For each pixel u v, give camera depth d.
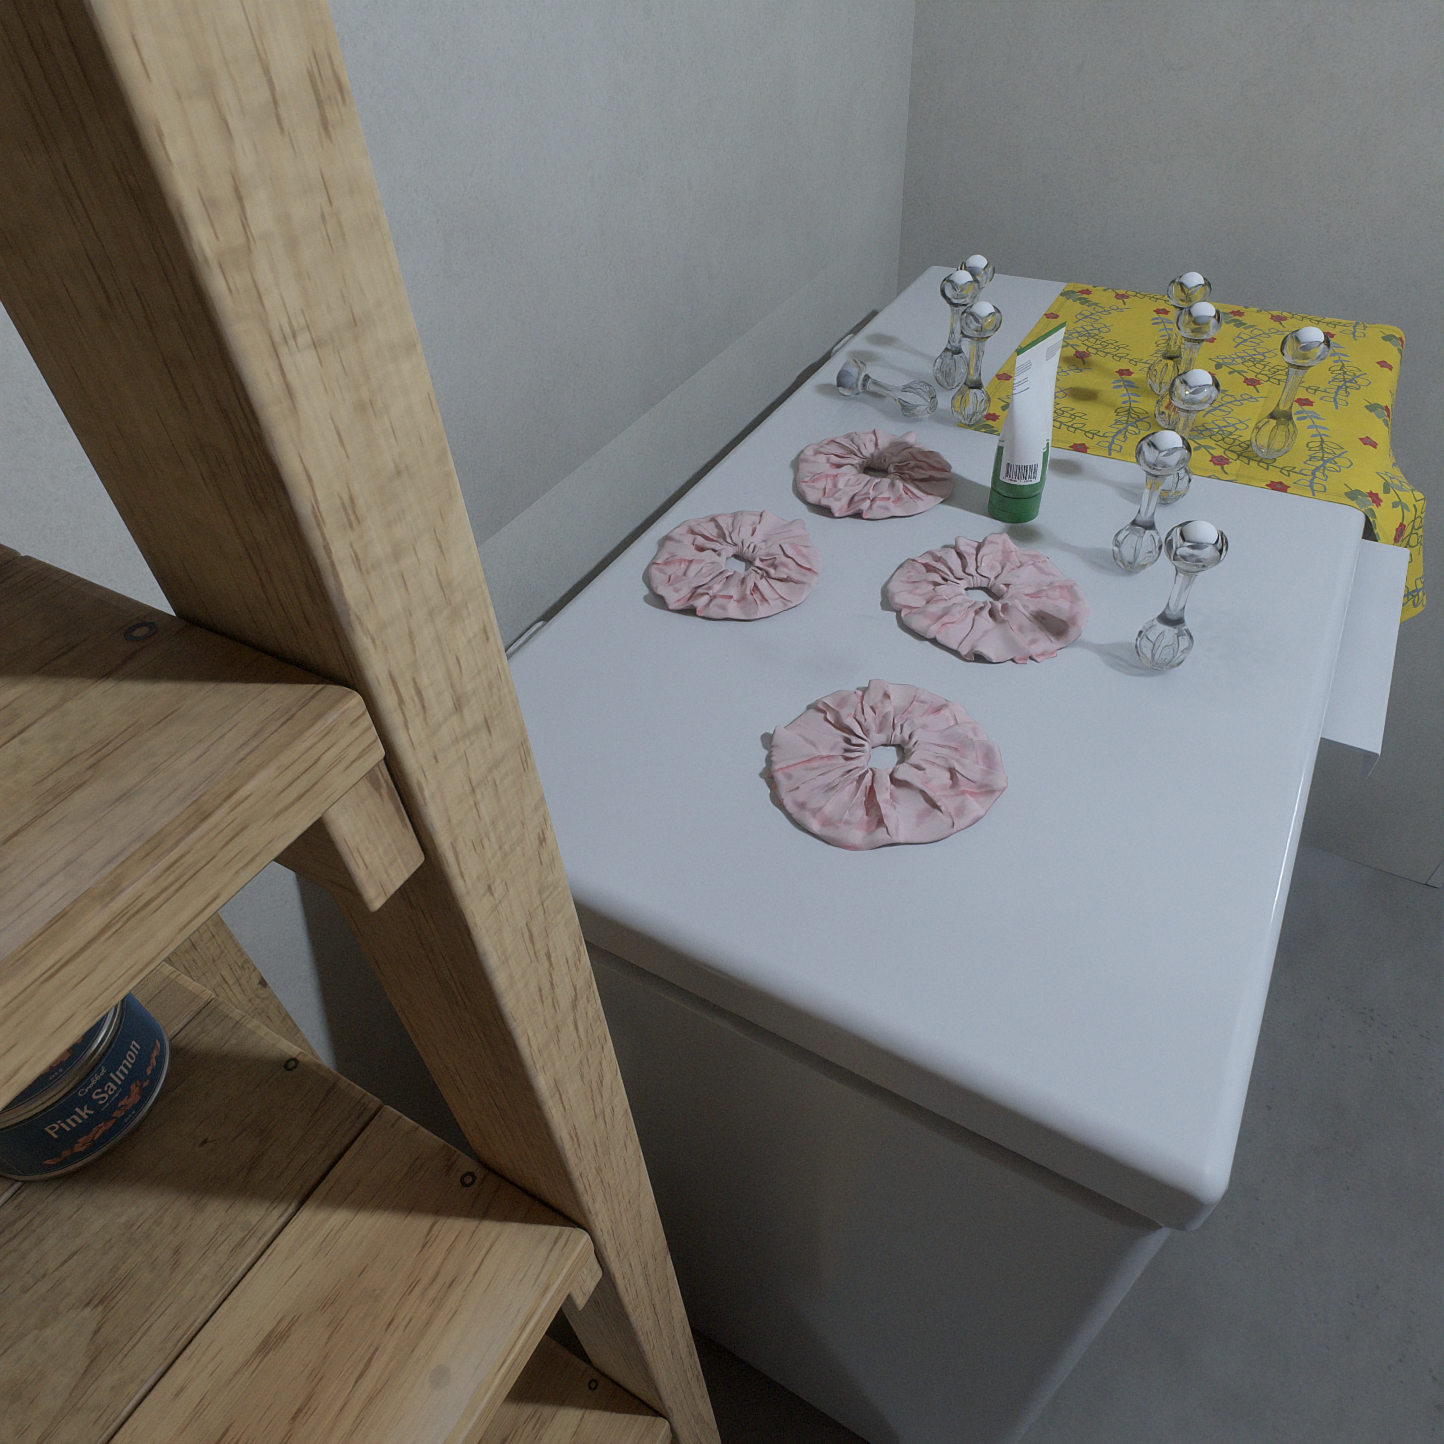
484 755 0.235
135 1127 0.445
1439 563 1.203
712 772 0.596
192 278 0.142
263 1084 0.458
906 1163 0.538
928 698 0.625
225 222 0.141
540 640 0.699
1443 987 1.377
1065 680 0.635
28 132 0.139
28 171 0.145
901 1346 0.749
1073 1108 0.437
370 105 0.558
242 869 0.182
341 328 0.163
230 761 0.182
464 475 0.718
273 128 0.143
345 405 0.169
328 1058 0.790
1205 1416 1.044
